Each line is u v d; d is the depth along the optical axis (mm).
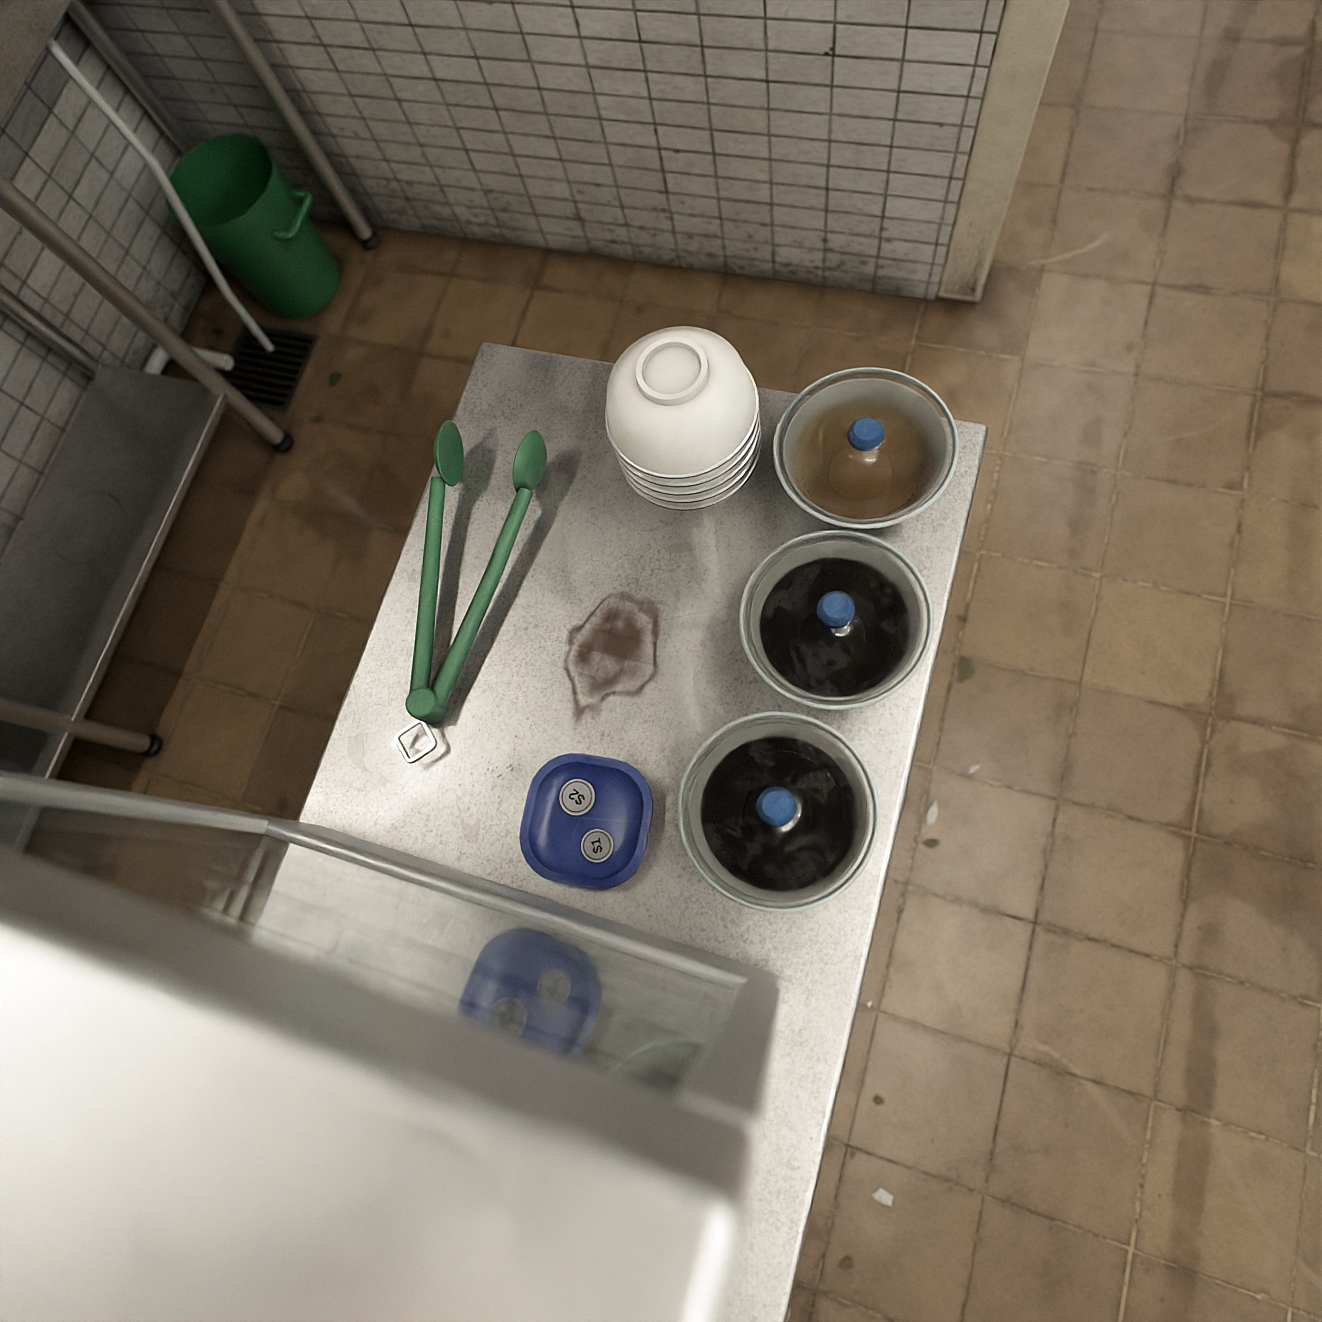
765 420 698
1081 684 1446
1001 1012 1330
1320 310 1558
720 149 1493
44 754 1486
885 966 1375
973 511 1560
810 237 1627
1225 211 1643
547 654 673
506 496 718
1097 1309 1208
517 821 640
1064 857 1376
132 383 1687
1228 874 1331
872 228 1562
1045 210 1708
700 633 657
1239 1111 1244
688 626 660
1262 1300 1180
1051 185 1721
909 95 1295
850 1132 1318
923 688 618
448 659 662
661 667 655
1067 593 1492
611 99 1459
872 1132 1314
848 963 575
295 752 1650
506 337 1838
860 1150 1310
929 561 643
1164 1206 1228
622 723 647
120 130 1373
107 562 1577
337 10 1449
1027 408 1598
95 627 1542
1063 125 1756
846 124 1374
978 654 1488
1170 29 1777
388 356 1876
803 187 1519
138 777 1691
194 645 1754
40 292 1663
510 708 665
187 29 1586
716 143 1483
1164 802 1374
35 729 1503
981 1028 1328
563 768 635
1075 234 1682
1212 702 1404
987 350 1644
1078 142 1739
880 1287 1257
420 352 1865
